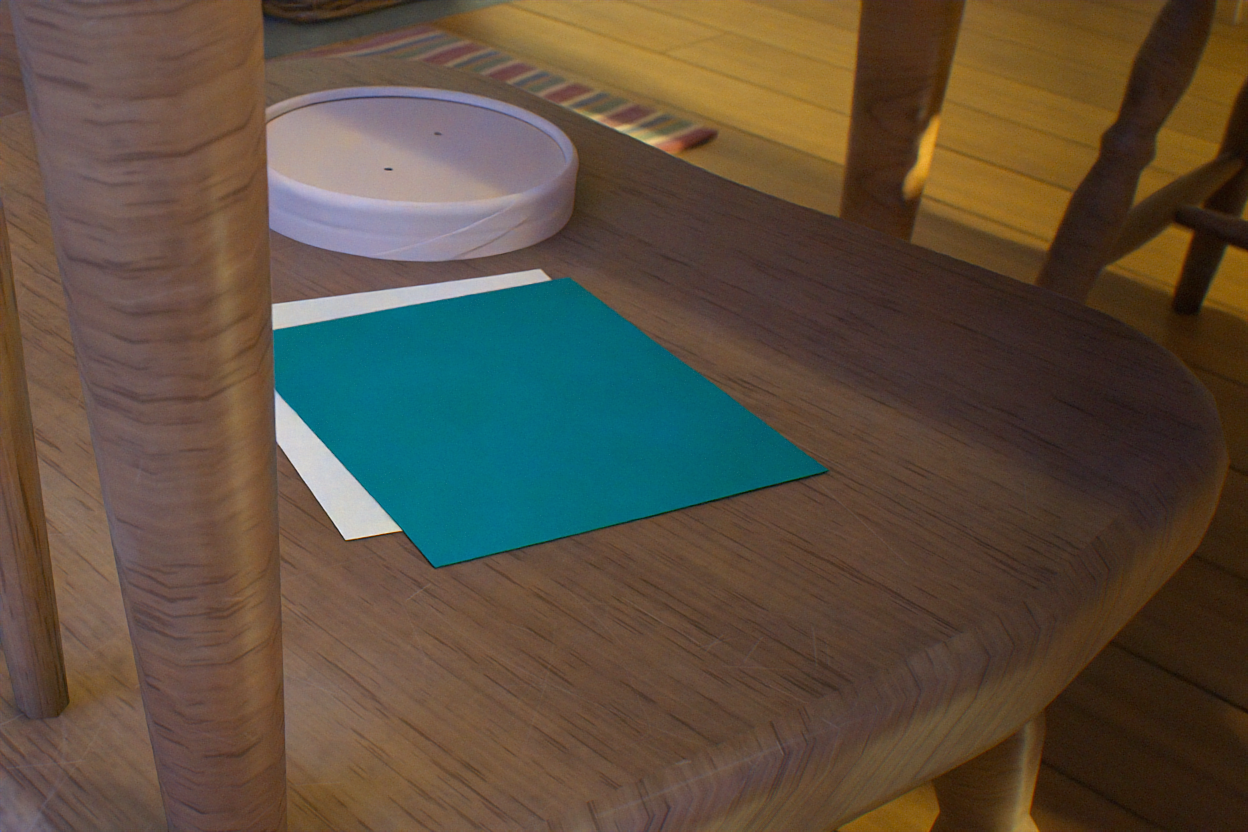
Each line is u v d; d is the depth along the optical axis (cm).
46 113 23.2
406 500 43.7
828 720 36.5
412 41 222.8
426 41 222.9
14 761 35.1
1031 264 166.1
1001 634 39.1
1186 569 119.6
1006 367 50.4
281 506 43.7
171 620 28.0
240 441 26.2
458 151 61.2
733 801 35.1
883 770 37.4
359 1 231.2
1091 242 121.2
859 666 37.9
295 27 226.2
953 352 51.3
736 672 37.7
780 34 230.9
